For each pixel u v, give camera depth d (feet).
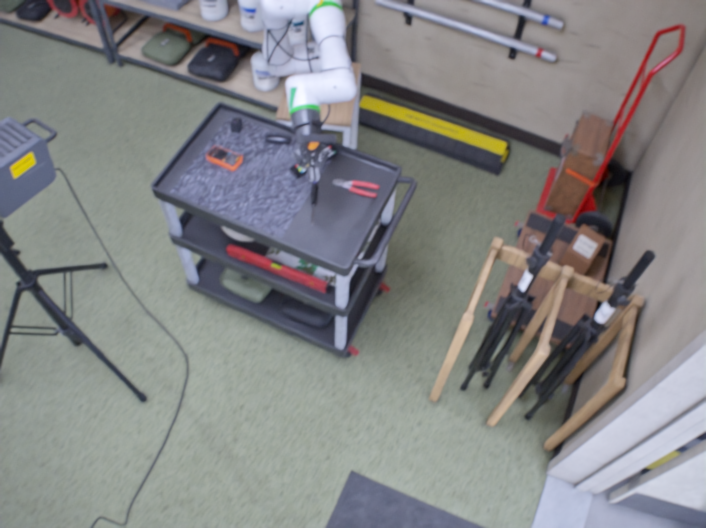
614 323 7.537
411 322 9.743
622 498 7.960
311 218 7.260
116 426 8.695
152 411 8.841
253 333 9.557
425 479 8.470
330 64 6.636
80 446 8.510
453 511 8.245
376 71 12.055
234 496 8.260
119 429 8.675
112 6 12.414
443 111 12.119
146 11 10.950
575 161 9.754
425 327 9.705
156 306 9.740
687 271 6.020
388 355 9.439
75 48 13.014
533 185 11.288
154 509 8.110
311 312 8.902
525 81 10.680
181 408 8.885
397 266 10.273
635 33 8.959
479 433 8.836
